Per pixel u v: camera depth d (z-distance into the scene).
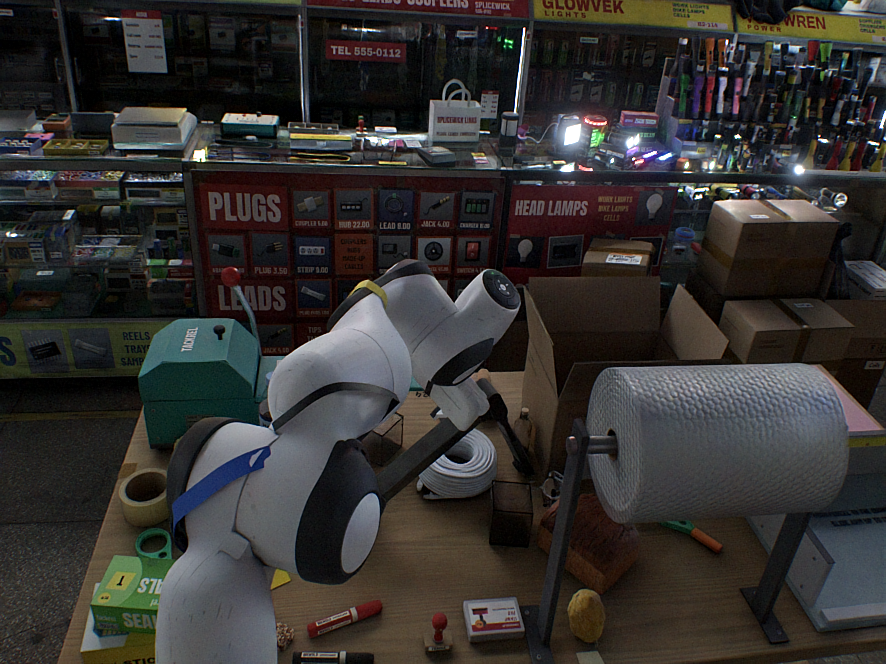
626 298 1.604
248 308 1.519
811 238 2.771
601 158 2.926
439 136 3.039
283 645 1.099
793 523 1.120
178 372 1.372
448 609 1.191
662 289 3.065
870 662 2.178
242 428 0.674
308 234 2.805
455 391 1.145
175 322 1.479
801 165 3.074
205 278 2.830
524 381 1.611
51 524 2.386
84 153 2.584
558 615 1.199
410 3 3.886
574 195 2.912
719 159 3.014
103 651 1.003
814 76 3.335
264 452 0.641
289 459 0.635
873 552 1.354
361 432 0.723
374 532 0.641
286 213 2.749
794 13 4.298
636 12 4.112
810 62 3.276
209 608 0.576
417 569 1.255
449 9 3.919
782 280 2.841
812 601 1.226
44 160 2.525
